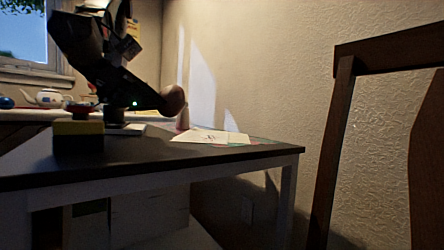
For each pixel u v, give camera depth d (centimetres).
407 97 45.0
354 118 53.4
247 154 41.4
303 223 65.4
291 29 69.2
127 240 76.9
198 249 77.9
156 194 81.9
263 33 79.7
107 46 41.7
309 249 43.0
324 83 59.9
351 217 53.9
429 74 42.3
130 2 59.0
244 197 88.1
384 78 48.2
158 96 37.6
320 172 42.7
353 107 53.6
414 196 32.3
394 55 38.1
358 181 52.6
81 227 87.1
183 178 34.3
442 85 33.0
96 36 34.3
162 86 175.2
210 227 111.4
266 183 78.3
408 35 36.7
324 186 41.8
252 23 84.7
